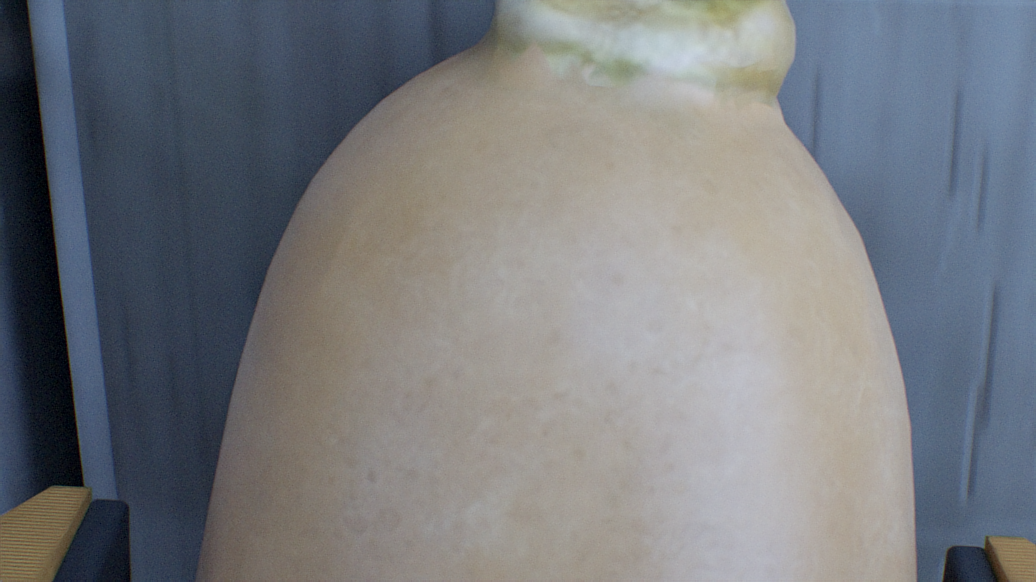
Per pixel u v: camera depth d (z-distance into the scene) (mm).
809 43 103
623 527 80
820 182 89
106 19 108
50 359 125
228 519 90
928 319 108
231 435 92
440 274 83
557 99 86
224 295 114
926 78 103
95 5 107
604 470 80
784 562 82
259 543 87
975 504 113
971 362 109
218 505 92
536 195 83
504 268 82
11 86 117
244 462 89
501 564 80
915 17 102
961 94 103
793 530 82
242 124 109
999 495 112
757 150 86
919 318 108
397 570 82
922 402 111
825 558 83
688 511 80
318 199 90
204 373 116
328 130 109
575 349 81
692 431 80
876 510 86
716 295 81
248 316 114
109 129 110
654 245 81
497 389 81
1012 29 101
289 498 85
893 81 103
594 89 86
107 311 115
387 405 83
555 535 80
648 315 81
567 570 80
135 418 118
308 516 84
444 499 81
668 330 81
